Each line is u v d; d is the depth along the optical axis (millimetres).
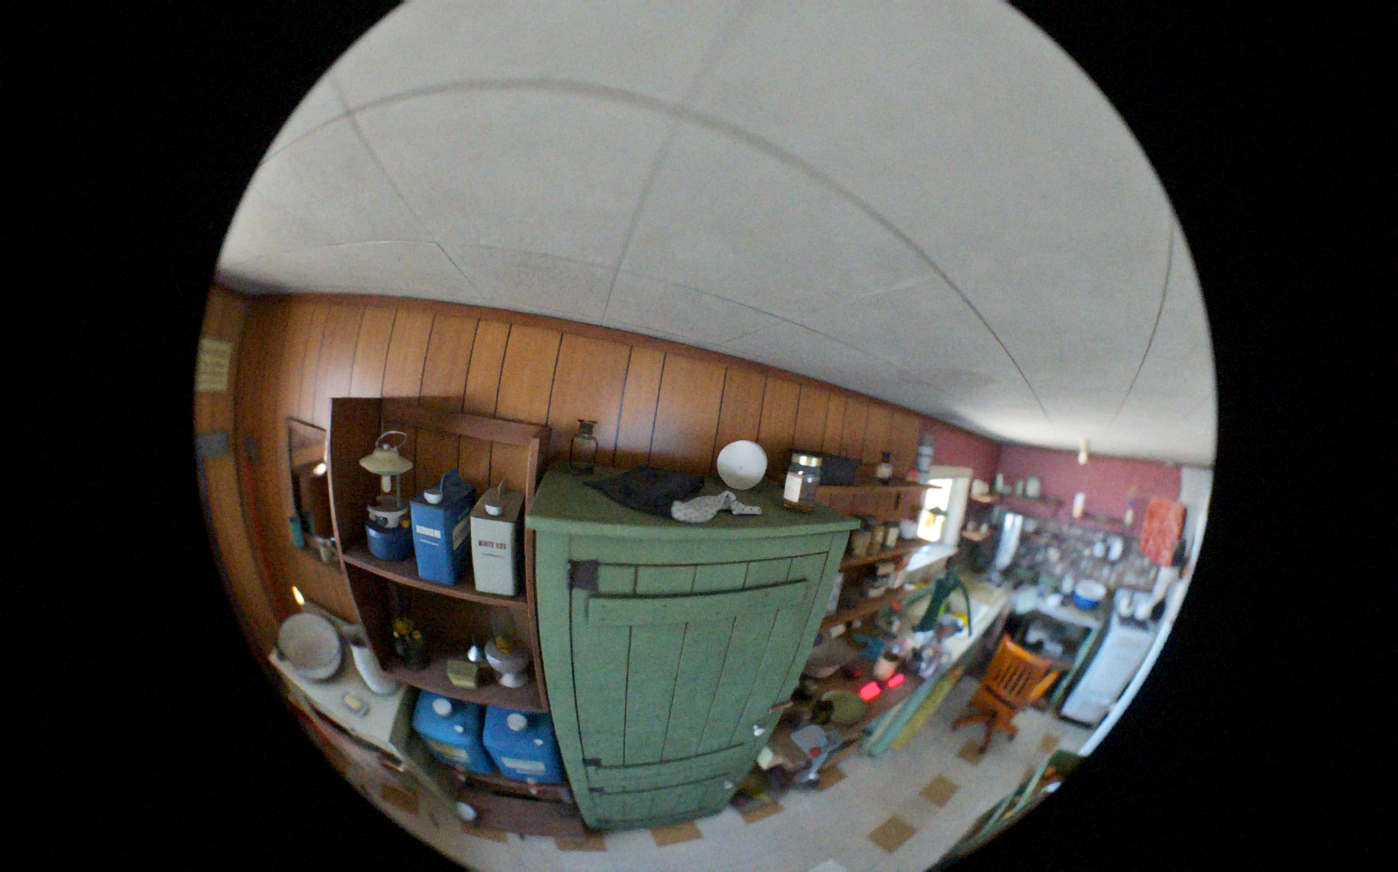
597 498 547
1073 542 1200
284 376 347
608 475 751
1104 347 194
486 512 550
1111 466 969
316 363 437
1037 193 98
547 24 58
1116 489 873
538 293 585
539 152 187
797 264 359
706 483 863
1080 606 767
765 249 339
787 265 367
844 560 982
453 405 681
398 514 486
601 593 448
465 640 658
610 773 435
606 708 449
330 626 341
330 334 460
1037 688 533
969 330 384
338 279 362
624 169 220
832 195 217
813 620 640
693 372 946
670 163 211
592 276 484
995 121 69
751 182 225
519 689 575
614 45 88
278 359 318
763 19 66
